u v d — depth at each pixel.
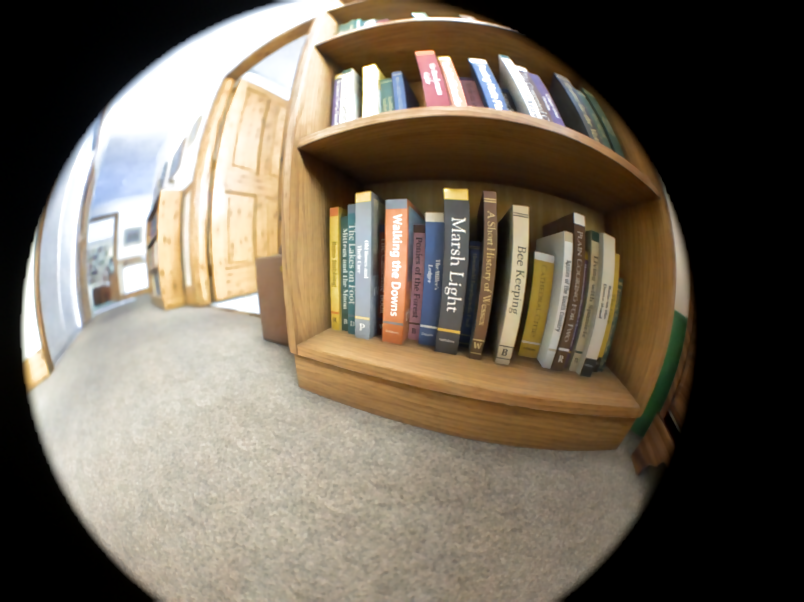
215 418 0.285
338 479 0.210
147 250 1.292
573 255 0.179
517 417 0.215
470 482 0.189
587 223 0.220
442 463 0.225
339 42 0.120
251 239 1.393
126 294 2.625
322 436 0.279
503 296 0.274
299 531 0.140
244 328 0.731
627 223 0.104
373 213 0.304
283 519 0.151
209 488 0.162
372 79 0.198
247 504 0.159
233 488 0.174
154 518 0.083
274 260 0.505
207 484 0.167
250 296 1.418
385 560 0.111
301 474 0.213
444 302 0.292
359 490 0.196
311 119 0.241
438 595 0.062
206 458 0.205
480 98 0.159
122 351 0.462
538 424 0.200
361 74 0.250
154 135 0.855
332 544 0.129
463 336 0.329
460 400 0.250
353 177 0.394
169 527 0.085
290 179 0.258
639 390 0.093
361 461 0.238
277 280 0.519
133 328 0.730
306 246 0.326
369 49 0.148
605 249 0.137
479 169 0.270
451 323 0.296
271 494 0.179
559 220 0.206
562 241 0.188
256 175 1.224
